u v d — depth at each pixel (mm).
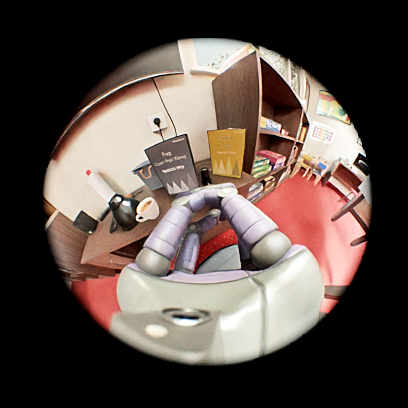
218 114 309
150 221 219
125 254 255
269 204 800
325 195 618
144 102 143
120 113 115
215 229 477
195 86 168
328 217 399
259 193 725
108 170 243
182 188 263
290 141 422
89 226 174
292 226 557
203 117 325
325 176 721
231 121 280
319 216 480
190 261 65
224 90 166
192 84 155
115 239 176
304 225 509
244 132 168
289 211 675
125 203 188
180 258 65
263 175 518
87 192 190
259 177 504
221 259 343
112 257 185
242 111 199
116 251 207
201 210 272
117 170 281
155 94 137
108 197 255
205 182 289
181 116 279
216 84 157
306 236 432
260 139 569
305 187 862
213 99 252
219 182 301
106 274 241
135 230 200
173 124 270
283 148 530
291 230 536
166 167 198
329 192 616
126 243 177
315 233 398
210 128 392
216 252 375
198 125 353
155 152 160
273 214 706
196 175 225
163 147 153
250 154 313
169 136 332
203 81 151
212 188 91
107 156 200
